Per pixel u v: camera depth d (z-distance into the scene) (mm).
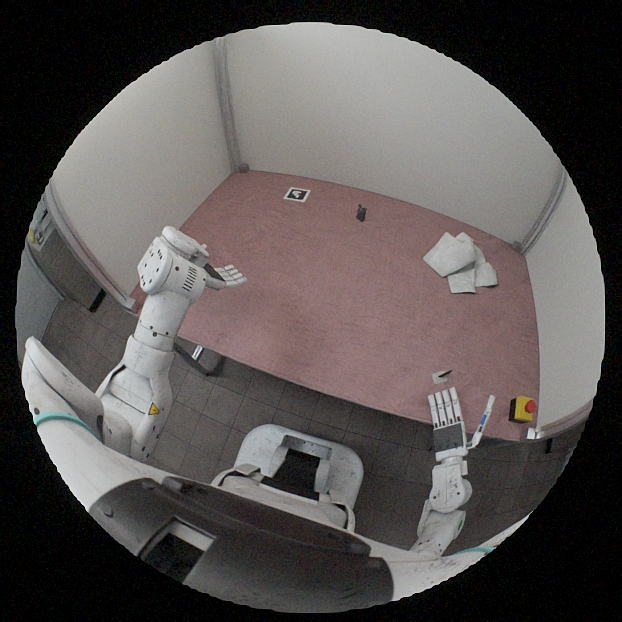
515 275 842
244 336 715
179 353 1132
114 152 478
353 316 746
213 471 1214
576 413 338
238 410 1389
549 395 548
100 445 95
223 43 473
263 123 884
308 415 1384
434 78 493
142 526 53
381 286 797
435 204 963
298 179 1076
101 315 1670
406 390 643
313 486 523
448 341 708
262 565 57
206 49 458
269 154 1024
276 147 982
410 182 925
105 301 1733
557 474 948
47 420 69
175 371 1485
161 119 576
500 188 747
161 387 391
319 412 1392
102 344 1552
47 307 1572
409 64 479
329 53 532
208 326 728
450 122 629
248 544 68
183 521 67
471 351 692
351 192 1030
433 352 693
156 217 786
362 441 1312
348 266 832
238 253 859
